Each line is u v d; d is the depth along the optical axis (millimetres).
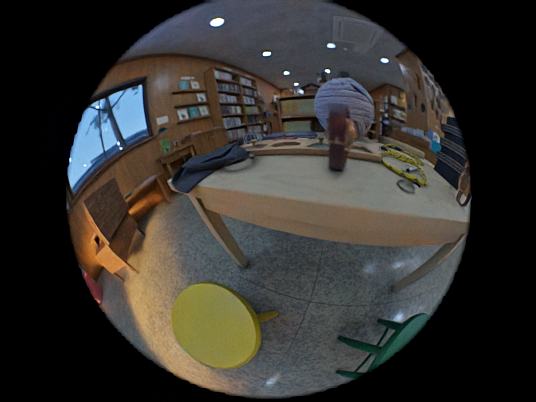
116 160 522
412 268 195
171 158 1123
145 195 1068
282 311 316
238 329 123
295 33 600
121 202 454
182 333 78
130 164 764
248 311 163
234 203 138
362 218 77
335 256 482
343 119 80
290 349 154
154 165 1152
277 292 395
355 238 139
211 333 104
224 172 177
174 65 636
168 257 554
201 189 156
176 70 747
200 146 1577
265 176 139
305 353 124
